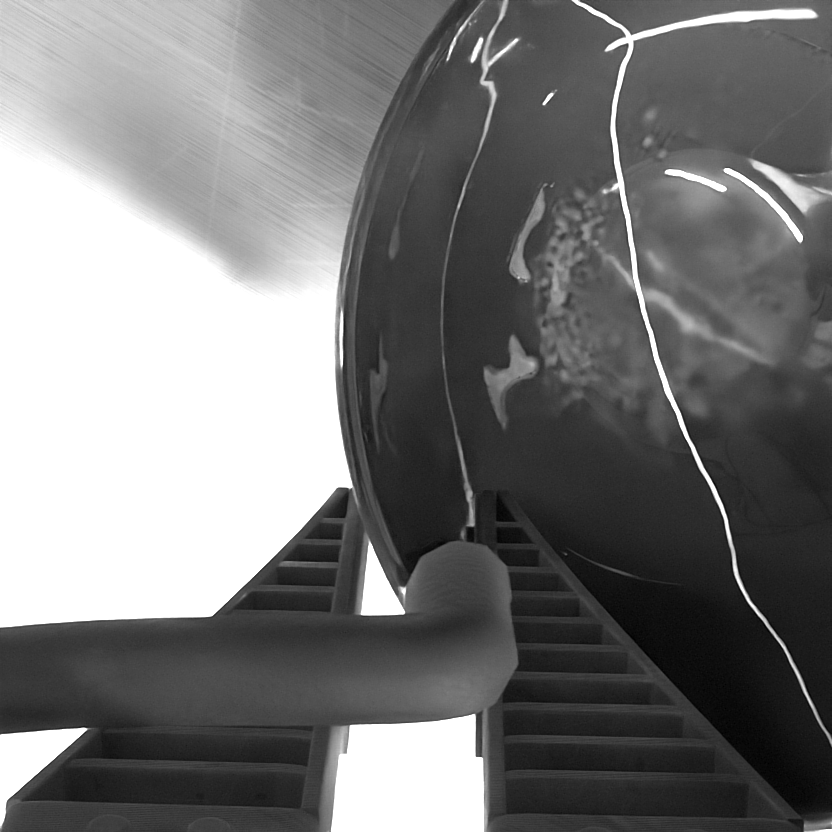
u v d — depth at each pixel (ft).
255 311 1.324
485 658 0.436
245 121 1.308
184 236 1.308
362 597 1.118
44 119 1.280
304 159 1.320
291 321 1.330
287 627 0.438
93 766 0.870
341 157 1.325
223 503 1.335
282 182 1.318
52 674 0.441
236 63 1.303
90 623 0.447
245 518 1.339
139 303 1.307
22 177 1.281
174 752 0.901
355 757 1.375
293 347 1.333
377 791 1.382
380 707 0.434
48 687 0.441
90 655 0.441
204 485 1.330
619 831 0.824
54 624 0.448
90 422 1.309
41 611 1.316
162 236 1.305
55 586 1.316
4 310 1.288
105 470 1.315
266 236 1.320
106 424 1.311
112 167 1.293
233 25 1.299
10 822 0.826
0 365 1.292
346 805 1.378
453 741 1.390
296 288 1.329
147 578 1.329
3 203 1.280
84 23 1.278
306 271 1.329
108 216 1.296
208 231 1.311
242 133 1.309
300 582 1.080
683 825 0.829
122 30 1.284
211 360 1.322
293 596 1.049
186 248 1.310
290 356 1.333
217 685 0.436
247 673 0.434
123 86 1.288
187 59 1.295
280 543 1.346
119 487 1.318
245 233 1.317
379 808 1.384
